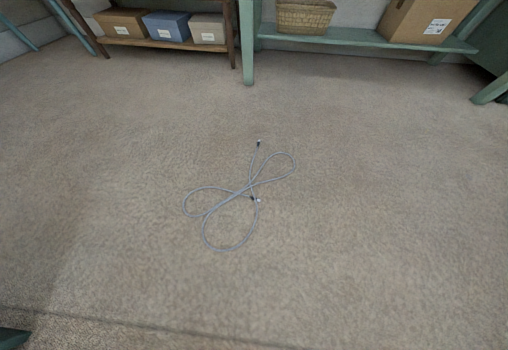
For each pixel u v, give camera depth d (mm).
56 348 323
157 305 365
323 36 934
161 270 403
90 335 335
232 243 443
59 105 768
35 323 343
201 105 801
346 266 420
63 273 394
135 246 432
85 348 324
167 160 600
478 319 367
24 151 605
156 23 903
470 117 807
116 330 340
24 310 354
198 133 687
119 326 344
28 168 563
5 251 417
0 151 602
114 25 934
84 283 384
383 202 527
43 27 1150
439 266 426
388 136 710
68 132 668
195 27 894
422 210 515
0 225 453
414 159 637
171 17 909
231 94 864
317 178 573
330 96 881
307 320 358
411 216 503
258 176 571
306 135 699
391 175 590
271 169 590
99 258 414
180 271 403
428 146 681
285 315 362
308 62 1120
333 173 588
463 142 702
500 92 805
